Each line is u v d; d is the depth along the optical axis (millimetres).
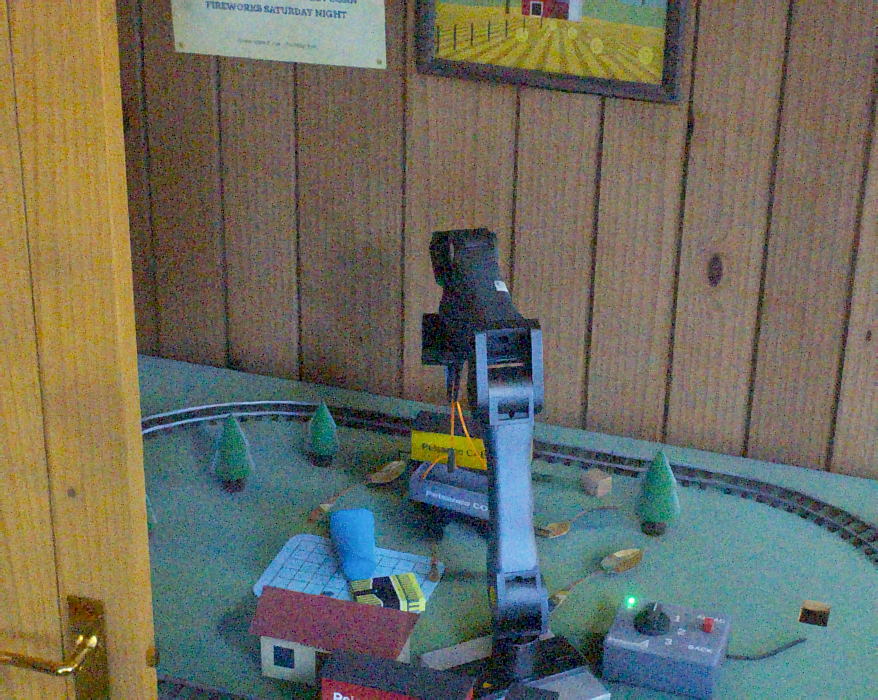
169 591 2678
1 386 2000
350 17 2941
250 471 2908
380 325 3164
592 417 3111
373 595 2636
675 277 2967
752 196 2863
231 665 2525
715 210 2891
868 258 2847
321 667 2471
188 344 3301
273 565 2737
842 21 2709
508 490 2410
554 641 2541
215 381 3248
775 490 2960
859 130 2768
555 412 3129
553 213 2977
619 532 2841
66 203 1882
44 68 1823
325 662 2466
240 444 2886
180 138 3130
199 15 3021
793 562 2777
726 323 2965
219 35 3025
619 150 2898
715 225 2901
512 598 2424
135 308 3304
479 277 2482
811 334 2929
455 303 2610
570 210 2966
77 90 1824
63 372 1972
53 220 1895
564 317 3049
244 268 3200
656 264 2959
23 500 2059
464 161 2987
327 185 3082
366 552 2684
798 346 2944
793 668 2544
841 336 2921
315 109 3030
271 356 3259
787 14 2736
